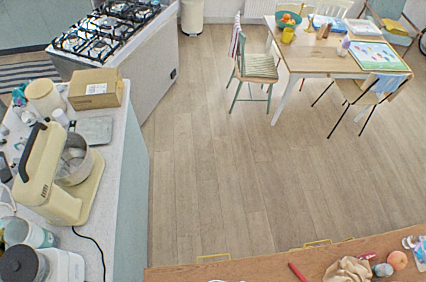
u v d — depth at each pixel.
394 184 2.051
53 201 0.680
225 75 2.699
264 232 1.753
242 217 1.806
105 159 1.000
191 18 2.869
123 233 1.081
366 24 2.201
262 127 2.312
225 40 3.088
